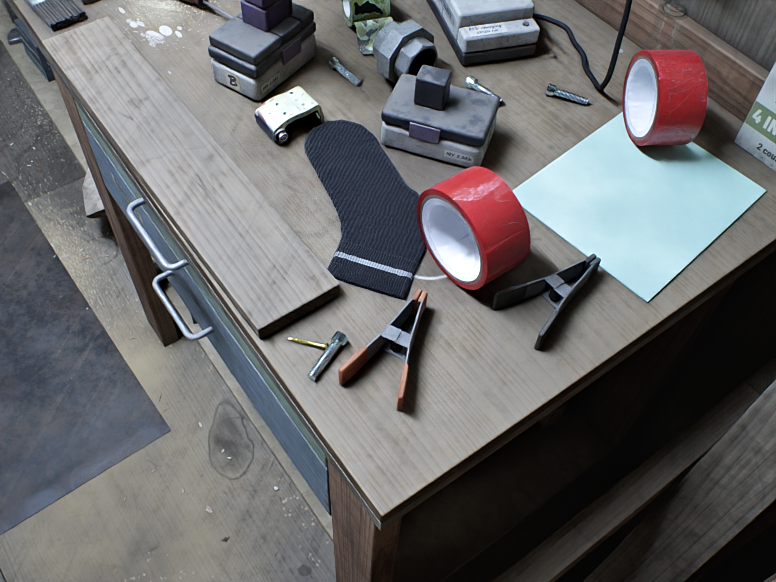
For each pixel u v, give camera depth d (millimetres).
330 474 831
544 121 891
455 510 1331
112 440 1569
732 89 895
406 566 1271
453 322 720
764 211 820
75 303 1766
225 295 729
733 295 1080
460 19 912
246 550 1454
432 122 806
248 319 697
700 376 1221
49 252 1853
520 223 681
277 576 1427
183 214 762
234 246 740
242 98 895
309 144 847
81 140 1261
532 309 733
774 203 828
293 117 836
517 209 680
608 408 1366
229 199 776
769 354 1073
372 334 709
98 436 1573
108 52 909
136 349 1706
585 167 845
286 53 881
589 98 919
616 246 780
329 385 676
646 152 864
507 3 924
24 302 1761
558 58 962
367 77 926
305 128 869
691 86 789
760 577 1331
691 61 798
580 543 862
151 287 1541
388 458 638
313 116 881
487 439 651
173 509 1495
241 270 724
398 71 886
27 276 1805
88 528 1465
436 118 810
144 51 942
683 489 932
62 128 1858
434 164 842
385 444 645
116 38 926
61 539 1450
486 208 670
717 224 803
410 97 828
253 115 879
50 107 1902
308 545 1464
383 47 873
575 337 715
